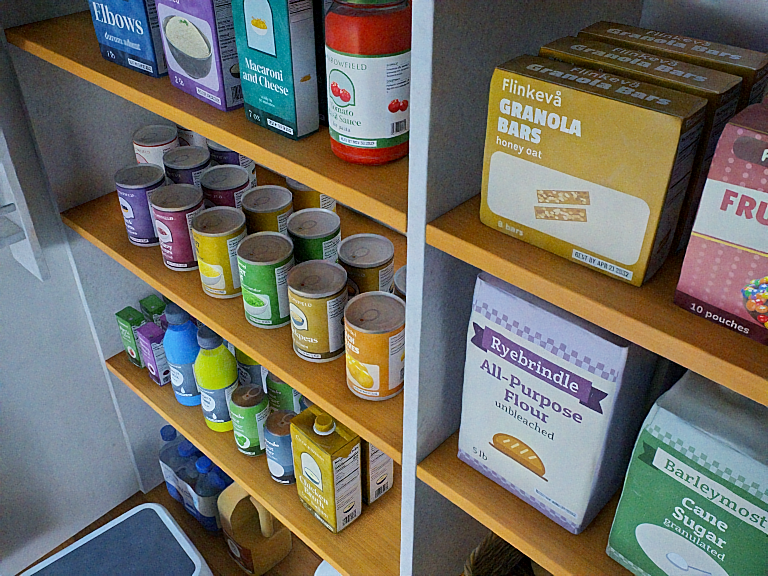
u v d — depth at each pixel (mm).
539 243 585
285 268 952
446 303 707
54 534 1570
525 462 725
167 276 1095
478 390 725
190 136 1279
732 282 486
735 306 492
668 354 506
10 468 1416
